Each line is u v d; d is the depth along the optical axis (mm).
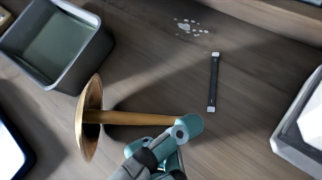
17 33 471
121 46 452
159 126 368
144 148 192
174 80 390
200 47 399
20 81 501
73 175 380
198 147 338
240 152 319
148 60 421
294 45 352
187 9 438
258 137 319
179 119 218
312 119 153
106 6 508
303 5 308
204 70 380
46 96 462
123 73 427
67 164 391
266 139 315
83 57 393
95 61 427
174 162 200
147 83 403
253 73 354
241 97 346
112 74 433
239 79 357
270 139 296
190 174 327
